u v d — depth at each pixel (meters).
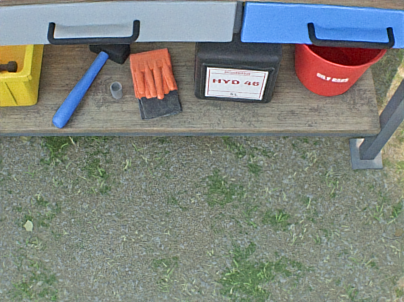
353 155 1.555
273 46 1.211
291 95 1.403
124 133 1.393
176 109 1.362
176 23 0.941
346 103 1.399
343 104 1.398
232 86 1.307
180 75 1.416
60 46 1.442
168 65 1.388
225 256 1.434
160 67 1.387
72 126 1.358
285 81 1.417
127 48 1.395
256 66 1.225
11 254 1.428
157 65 1.385
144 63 1.387
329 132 1.385
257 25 0.947
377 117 1.387
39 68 1.393
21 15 0.902
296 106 1.392
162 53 1.399
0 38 0.960
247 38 0.983
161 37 0.978
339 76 1.273
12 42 0.974
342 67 1.209
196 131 1.375
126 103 1.384
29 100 1.344
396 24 0.932
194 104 1.387
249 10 0.908
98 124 1.361
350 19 0.925
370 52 1.333
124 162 1.540
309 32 0.930
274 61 1.206
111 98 1.388
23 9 0.888
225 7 0.901
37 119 1.363
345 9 0.899
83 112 1.372
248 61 1.210
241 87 1.308
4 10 0.886
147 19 0.929
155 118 1.370
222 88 1.318
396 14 0.905
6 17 0.905
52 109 1.374
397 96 1.256
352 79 1.307
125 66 1.422
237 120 1.373
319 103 1.397
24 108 1.373
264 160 1.539
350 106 1.396
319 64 1.252
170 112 1.359
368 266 1.439
